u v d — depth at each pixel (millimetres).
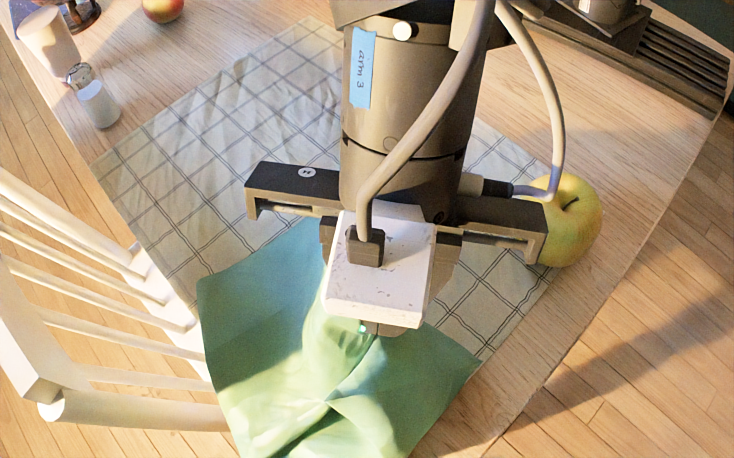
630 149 442
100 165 479
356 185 199
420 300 153
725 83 445
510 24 122
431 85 160
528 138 456
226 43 562
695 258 1154
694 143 442
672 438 935
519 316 368
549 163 439
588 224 330
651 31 496
